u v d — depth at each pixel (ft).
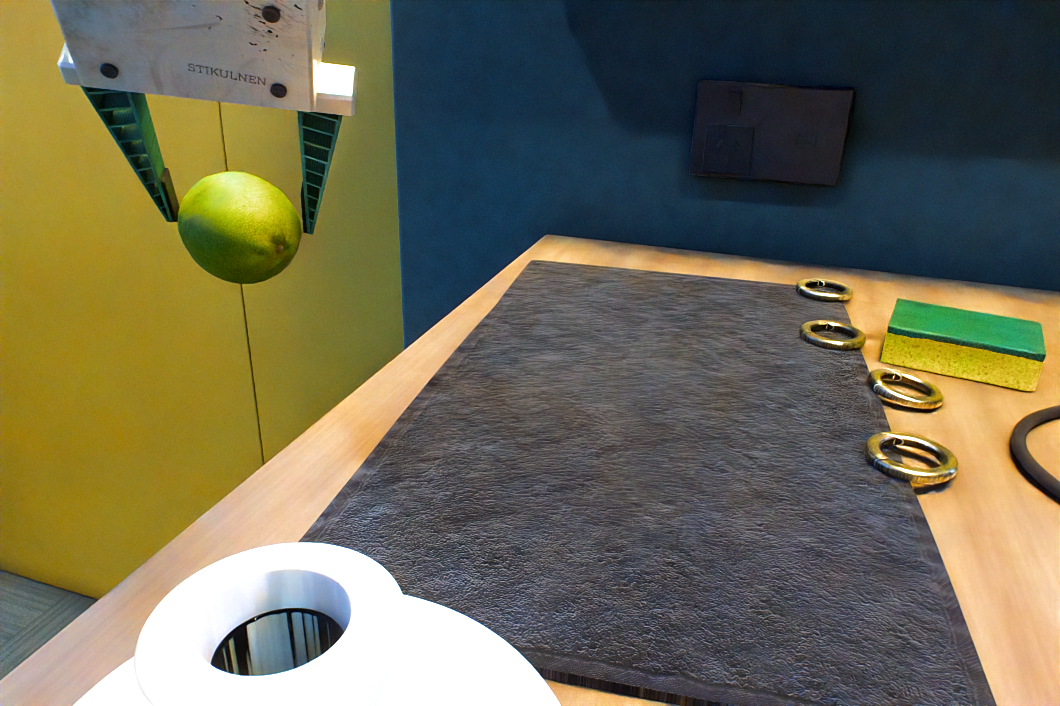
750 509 1.018
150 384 3.544
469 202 2.363
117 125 1.122
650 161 2.149
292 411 3.333
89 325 3.529
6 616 4.159
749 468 1.111
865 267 2.073
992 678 0.781
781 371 1.418
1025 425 1.233
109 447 3.793
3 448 4.063
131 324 3.444
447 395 1.297
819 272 2.024
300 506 1.023
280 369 3.268
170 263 3.245
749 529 0.978
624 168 2.178
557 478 1.075
